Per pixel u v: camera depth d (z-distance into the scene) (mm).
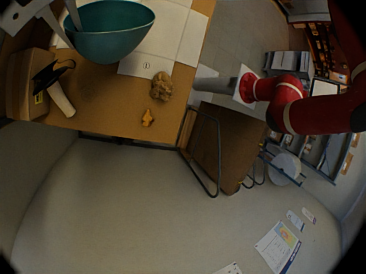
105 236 358
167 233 483
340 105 53
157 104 403
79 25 81
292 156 946
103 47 134
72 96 296
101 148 1040
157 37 307
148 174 923
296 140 1516
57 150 629
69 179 559
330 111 81
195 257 364
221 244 442
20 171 221
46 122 283
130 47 172
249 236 483
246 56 1323
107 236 363
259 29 1169
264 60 1434
